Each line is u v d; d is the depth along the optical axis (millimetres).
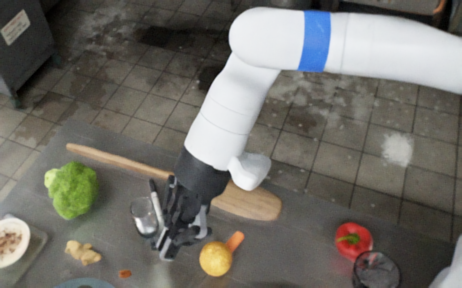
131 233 1127
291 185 2092
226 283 1012
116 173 1263
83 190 1115
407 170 2075
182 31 3023
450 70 445
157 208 1150
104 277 1056
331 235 1062
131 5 3319
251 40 498
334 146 2217
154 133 2416
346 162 2144
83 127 1403
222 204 1121
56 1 3449
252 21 498
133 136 2419
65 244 1128
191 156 566
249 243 1072
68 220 1175
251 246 1066
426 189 1996
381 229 1058
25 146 2462
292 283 995
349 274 994
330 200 2014
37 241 1142
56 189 1115
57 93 2735
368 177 2073
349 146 2207
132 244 1106
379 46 467
